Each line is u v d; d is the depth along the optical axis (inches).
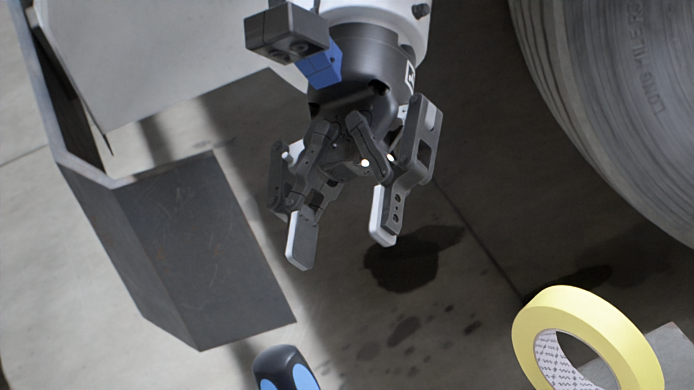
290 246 48.95
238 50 88.17
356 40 49.66
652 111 99.61
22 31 114.03
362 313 129.70
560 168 136.95
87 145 115.46
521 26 102.48
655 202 103.08
